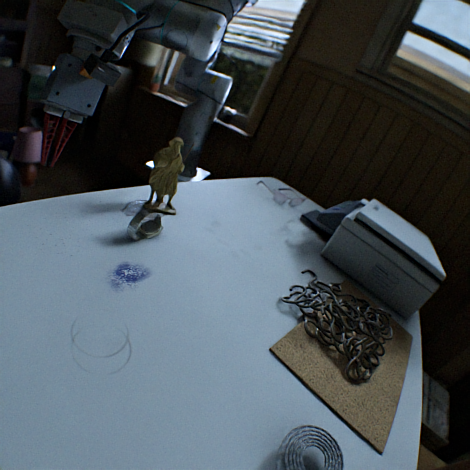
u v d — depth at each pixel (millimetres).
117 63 2159
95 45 283
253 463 193
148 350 257
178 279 367
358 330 425
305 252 607
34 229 318
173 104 1735
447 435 543
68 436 153
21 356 185
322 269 570
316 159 1387
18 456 119
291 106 1379
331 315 398
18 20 1392
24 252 279
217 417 223
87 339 235
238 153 1663
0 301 213
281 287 451
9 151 1403
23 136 1270
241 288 407
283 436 226
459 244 1040
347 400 287
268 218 686
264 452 205
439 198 1057
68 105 314
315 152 1381
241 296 391
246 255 493
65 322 237
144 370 236
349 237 567
